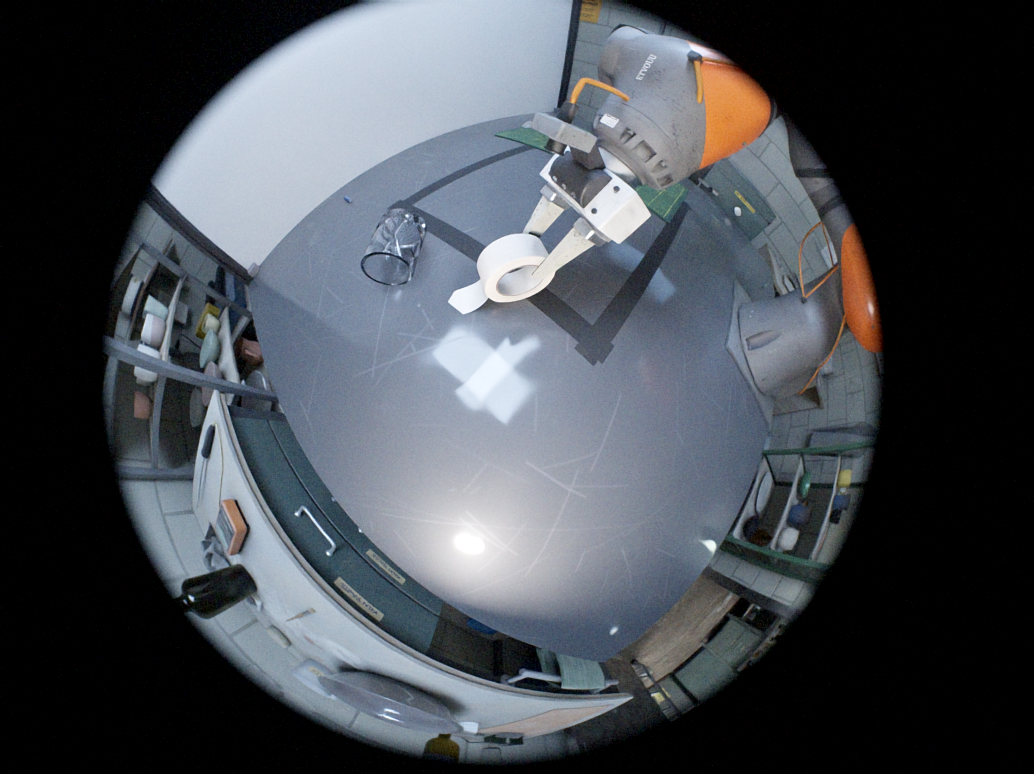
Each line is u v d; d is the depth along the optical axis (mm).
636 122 69
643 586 196
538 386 273
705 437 251
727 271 335
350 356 283
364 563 300
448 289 304
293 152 200
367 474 248
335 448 254
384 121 302
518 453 255
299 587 148
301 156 228
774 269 453
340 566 247
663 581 193
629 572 207
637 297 303
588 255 320
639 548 217
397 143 398
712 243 357
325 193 375
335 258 328
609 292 304
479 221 336
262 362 677
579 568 216
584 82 50
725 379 272
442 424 263
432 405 268
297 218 361
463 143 430
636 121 68
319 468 247
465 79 278
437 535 231
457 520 236
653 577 199
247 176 144
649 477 243
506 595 208
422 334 289
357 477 246
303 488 337
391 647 136
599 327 290
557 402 268
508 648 571
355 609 180
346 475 246
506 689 110
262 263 349
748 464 230
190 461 223
